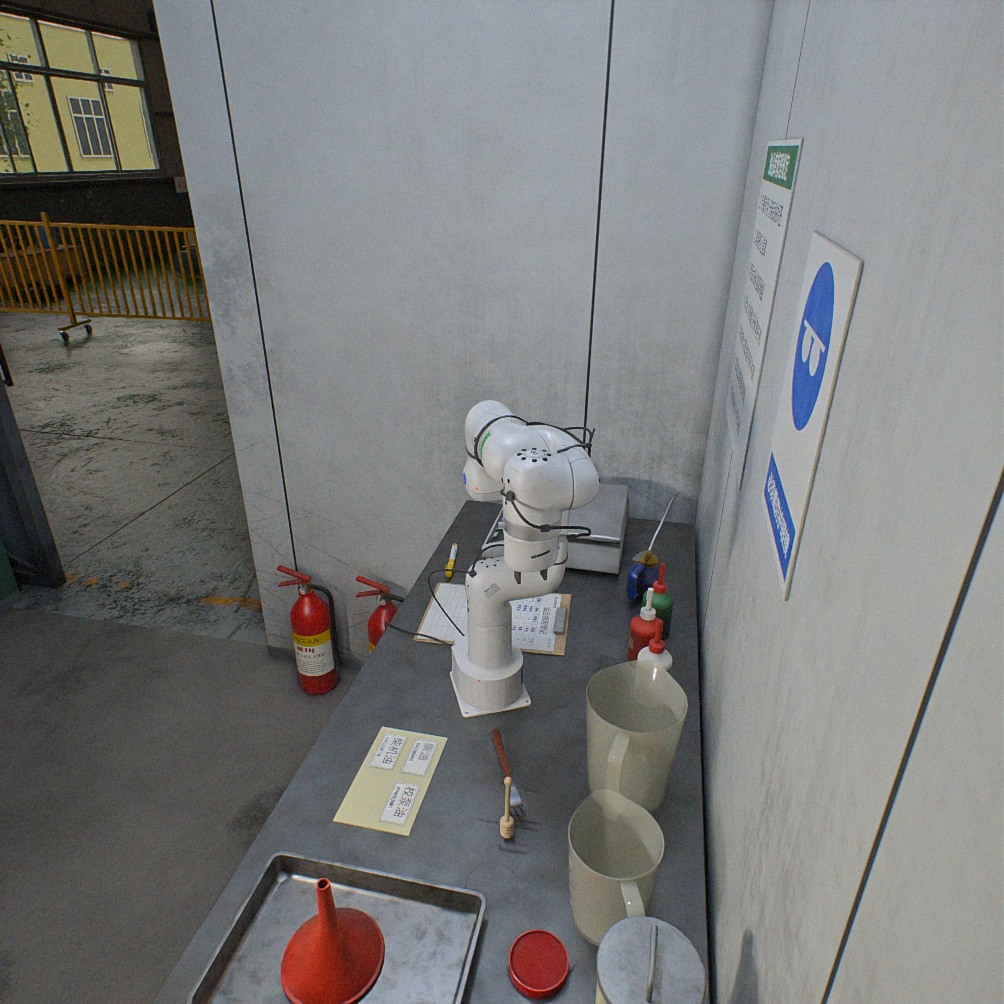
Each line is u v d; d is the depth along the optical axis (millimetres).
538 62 1684
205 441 4683
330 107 1825
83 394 5512
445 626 1528
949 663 339
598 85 1678
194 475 4202
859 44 678
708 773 1180
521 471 881
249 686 2574
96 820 2068
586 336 1936
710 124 1664
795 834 587
